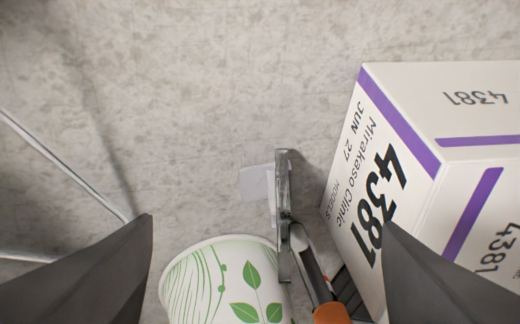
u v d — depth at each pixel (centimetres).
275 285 30.6
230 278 29.7
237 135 27.2
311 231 33.4
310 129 28.2
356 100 26.9
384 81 25.0
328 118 28.1
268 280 30.4
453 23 26.3
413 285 12.6
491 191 22.0
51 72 22.8
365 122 26.1
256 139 27.7
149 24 22.5
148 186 27.9
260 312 28.5
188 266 30.9
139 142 26.0
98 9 21.6
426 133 22.0
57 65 22.6
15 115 23.6
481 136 22.3
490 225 23.5
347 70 26.5
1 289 10.4
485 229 23.6
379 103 24.8
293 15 23.9
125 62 23.3
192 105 25.5
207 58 24.1
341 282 37.0
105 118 24.7
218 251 30.9
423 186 21.8
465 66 27.4
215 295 29.1
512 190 22.3
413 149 22.4
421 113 23.2
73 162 25.8
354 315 39.6
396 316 13.9
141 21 22.3
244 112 26.5
